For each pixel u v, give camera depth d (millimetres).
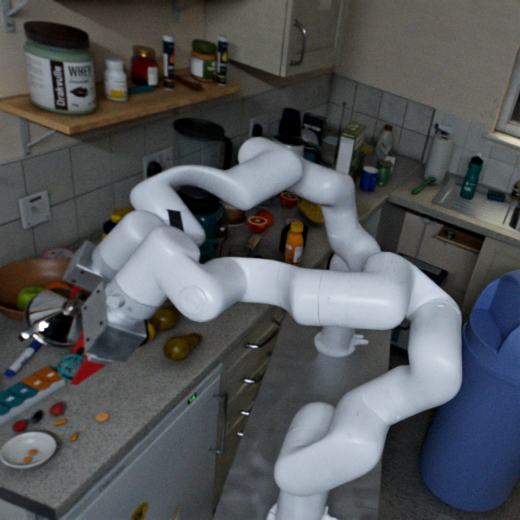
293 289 787
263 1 1802
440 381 821
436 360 806
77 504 1097
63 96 1278
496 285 2139
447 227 3319
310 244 2058
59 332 1088
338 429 860
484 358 2012
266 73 2395
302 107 2835
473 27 2787
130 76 1652
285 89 2593
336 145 3022
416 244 3461
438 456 2337
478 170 2807
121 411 1223
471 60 2864
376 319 792
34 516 1073
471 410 2127
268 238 2012
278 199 2294
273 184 1106
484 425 2125
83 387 1248
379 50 2946
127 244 916
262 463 1235
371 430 867
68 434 1141
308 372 1518
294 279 795
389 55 2947
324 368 1549
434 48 2878
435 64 2915
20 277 1412
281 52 1870
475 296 2883
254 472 1211
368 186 2598
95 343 795
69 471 1076
